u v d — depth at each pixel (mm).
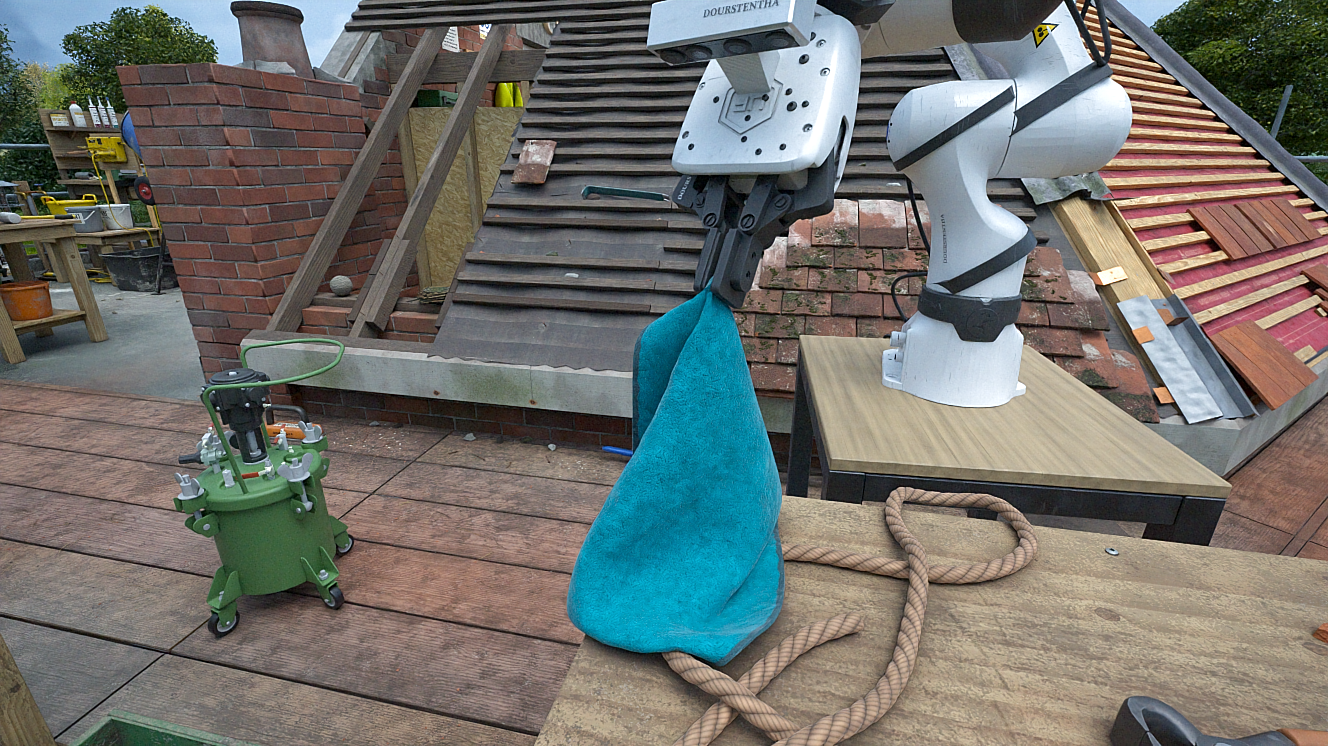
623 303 2181
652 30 327
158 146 2349
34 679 1274
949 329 745
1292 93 46364
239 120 2305
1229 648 351
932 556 432
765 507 394
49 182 34902
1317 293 2531
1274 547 1727
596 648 349
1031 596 393
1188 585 403
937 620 372
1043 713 310
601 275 2301
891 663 327
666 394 356
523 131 2746
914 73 2523
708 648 320
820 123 319
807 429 1079
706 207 363
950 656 345
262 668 1305
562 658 1334
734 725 302
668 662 329
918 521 473
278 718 1189
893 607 382
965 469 608
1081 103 631
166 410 2619
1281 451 2278
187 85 2231
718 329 354
